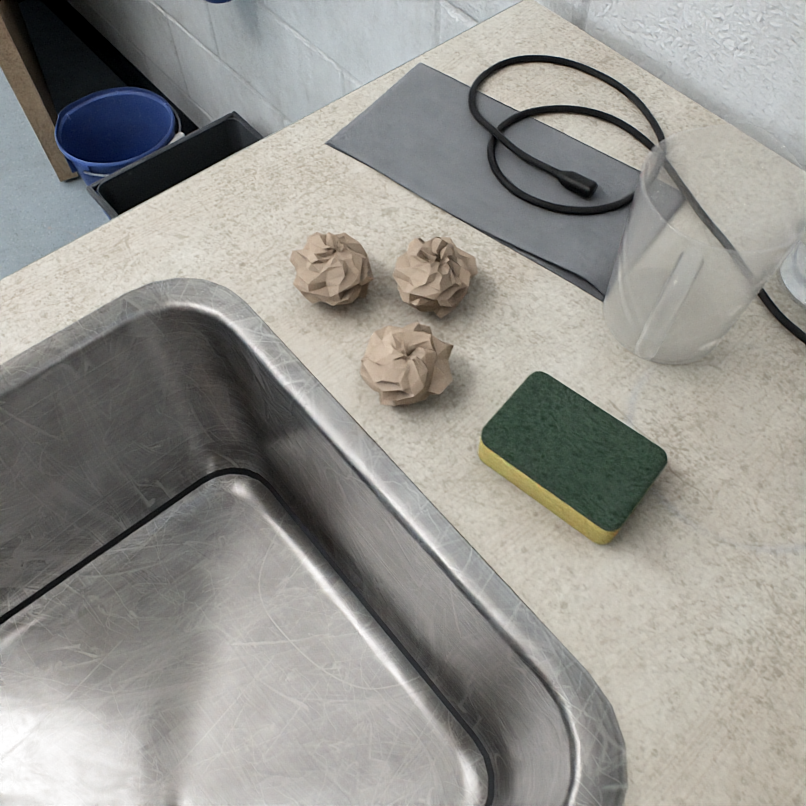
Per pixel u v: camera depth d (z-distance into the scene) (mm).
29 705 613
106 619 648
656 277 538
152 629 644
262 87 1343
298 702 615
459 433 474
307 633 642
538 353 505
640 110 627
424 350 456
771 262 545
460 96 636
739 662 403
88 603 655
